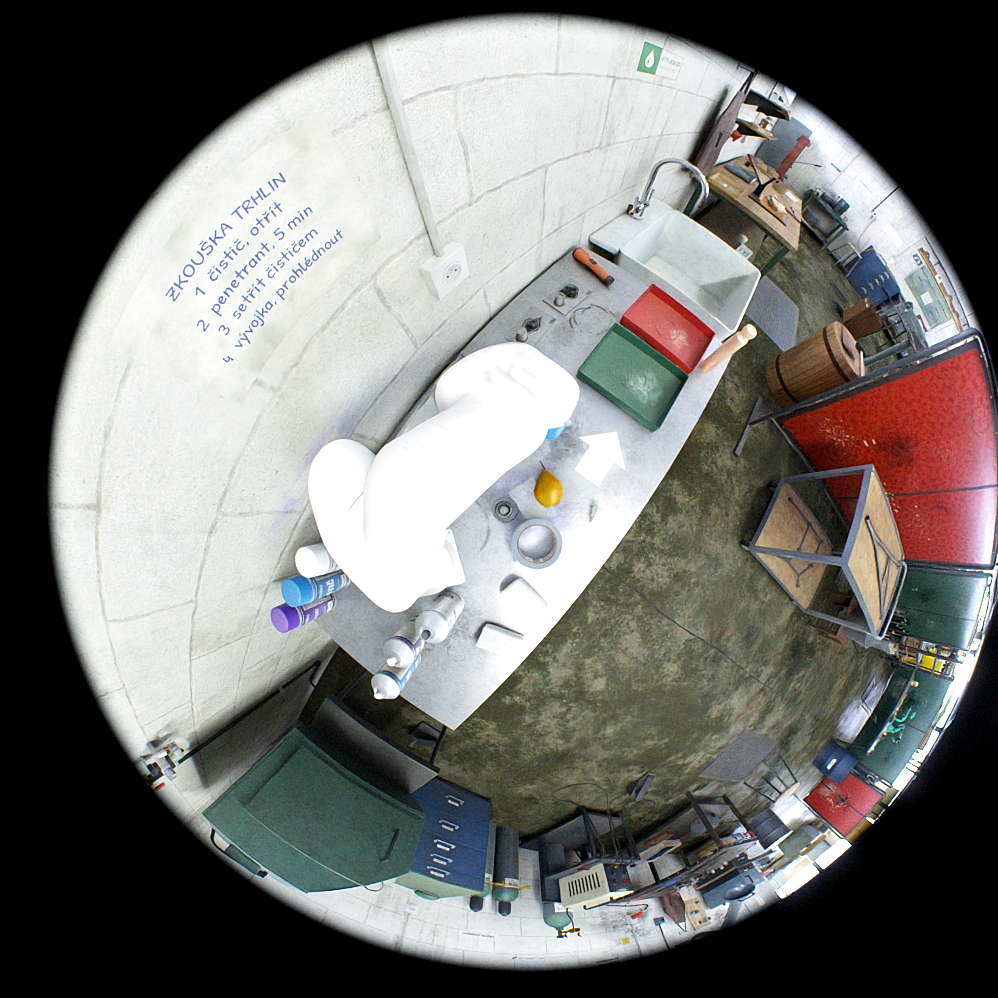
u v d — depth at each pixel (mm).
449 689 650
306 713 1429
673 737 1489
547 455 689
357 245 257
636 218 763
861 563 729
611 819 1259
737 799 1423
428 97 97
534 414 279
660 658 1526
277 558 530
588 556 678
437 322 557
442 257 389
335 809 401
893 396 532
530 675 1506
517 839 1266
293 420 383
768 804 1394
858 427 843
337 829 324
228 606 398
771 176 933
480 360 277
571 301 710
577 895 547
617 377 701
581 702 1501
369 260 297
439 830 909
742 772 1449
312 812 328
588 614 1535
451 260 402
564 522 681
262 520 426
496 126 201
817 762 1347
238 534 371
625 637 1531
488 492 681
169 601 213
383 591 385
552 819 1416
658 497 1579
